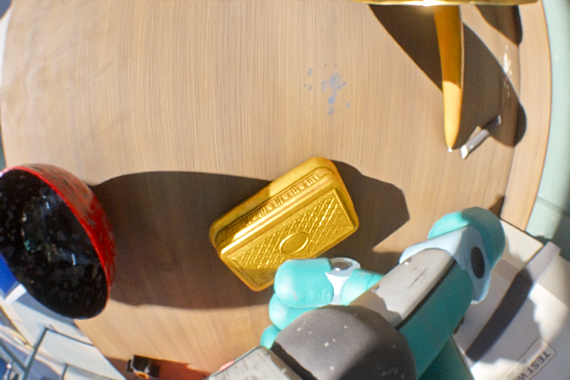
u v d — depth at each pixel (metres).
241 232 0.151
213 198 0.171
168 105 0.138
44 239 0.117
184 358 0.229
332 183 0.150
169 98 0.137
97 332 0.184
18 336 0.645
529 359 0.104
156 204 0.160
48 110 0.105
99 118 0.125
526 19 0.157
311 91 0.161
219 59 0.136
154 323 0.198
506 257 0.175
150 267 0.176
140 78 0.125
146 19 0.109
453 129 0.183
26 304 0.894
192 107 0.144
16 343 0.922
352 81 0.165
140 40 0.114
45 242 0.117
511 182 0.273
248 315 0.223
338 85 0.164
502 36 0.184
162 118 0.140
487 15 0.167
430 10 0.154
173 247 0.175
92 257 0.140
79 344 1.162
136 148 0.141
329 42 0.150
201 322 0.212
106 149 0.134
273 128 0.164
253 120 0.158
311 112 0.167
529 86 0.203
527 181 0.241
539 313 0.111
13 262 0.081
